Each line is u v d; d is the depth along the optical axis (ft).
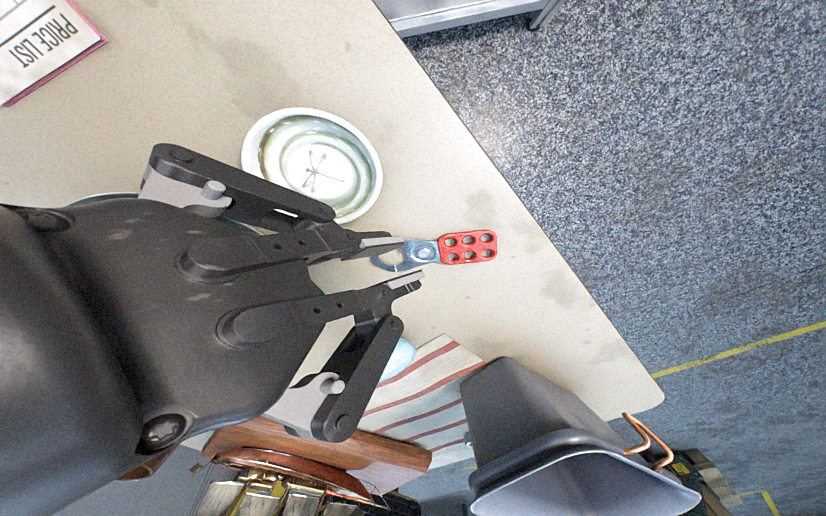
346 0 0.480
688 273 3.549
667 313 3.945
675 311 3.925
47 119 0.578
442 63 2.299
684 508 0.779
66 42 0.500
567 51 2.262
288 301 0.243
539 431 0.680
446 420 1.282
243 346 0.218
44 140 0.601
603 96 2.443
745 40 2.234
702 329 4.139
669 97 2.452
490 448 0.735
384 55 0.524
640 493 0.842
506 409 0.810
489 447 0.739
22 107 0.566
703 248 3.339
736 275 3.574
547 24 2.167
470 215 0.709
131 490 2.478
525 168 2.787
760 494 8.136
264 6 0.484
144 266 0.197
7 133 0.592
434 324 0.930
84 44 0.502
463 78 2.359
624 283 3.631
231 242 0.227
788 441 6.232
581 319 0.924
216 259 0.212
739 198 2.987
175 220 0.227
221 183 0.272
